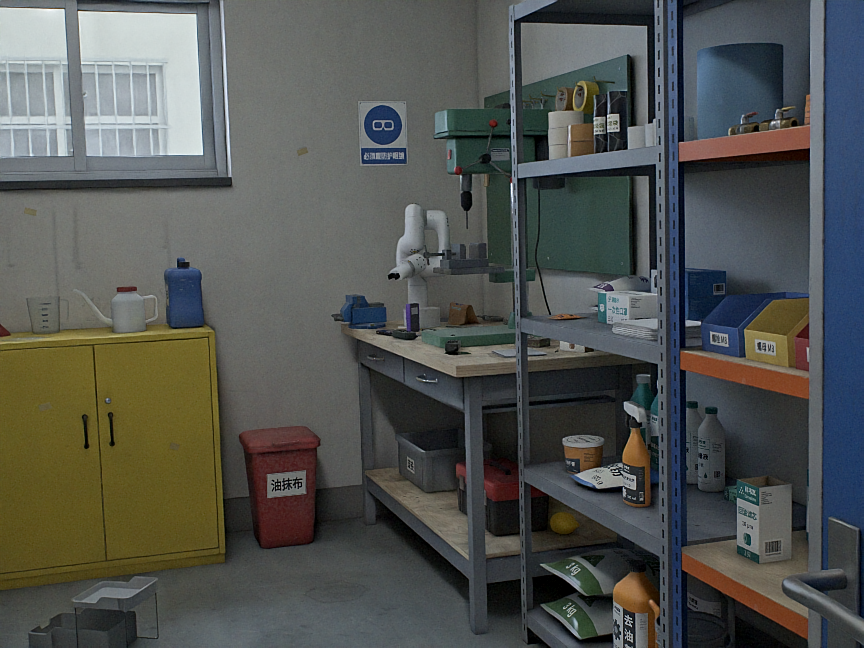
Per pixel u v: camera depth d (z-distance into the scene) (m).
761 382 2.195
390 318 4.935
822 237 0.969
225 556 4.451
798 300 2.345
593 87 3.770
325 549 4.505
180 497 4.288
